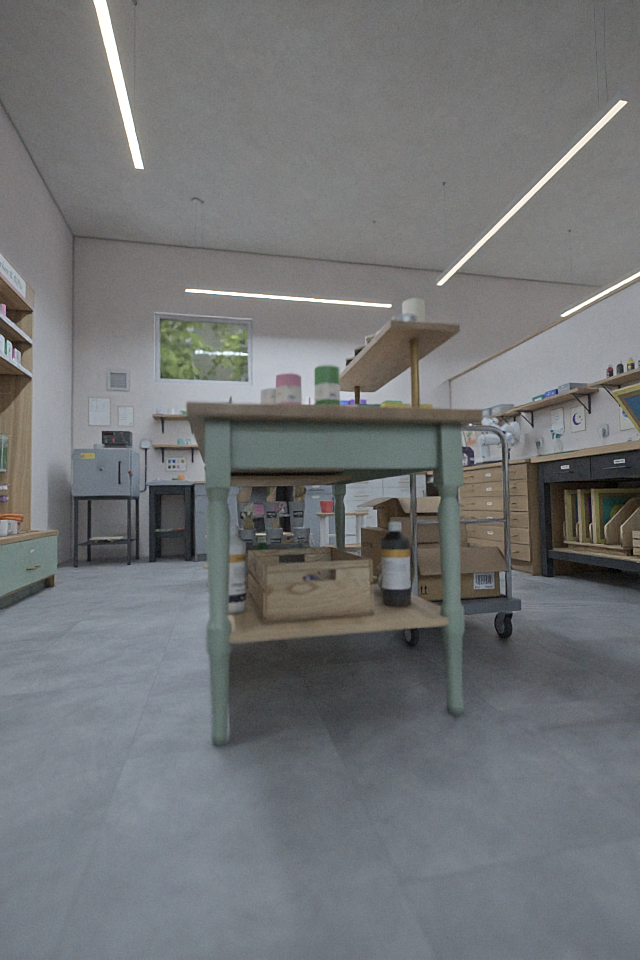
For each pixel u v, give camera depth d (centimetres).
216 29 292.5
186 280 535.6
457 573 122.8
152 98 341.3
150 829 80.9
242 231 509.9
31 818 84.3
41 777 97.0
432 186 442.5
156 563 451.6
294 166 412.9
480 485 403.7
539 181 304.8
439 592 183.5
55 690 143.0
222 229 505.5
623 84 336.8
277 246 541.0
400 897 66.1
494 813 83.4
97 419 507.0
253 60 313.4
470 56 313.4
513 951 57.9
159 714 125.3
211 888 68.2
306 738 111.1
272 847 76.1
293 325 560.1
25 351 333.2
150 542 461.7
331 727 116.3
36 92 334.6
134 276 523.5
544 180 304.2
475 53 311.4
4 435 319.2
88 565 445.9
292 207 470.1
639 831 78.2
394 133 377.9
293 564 121.7
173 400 525.6
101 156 396.9
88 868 72.4
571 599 257.7
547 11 285.4
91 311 511.8
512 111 358.5
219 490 110.4
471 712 123.1
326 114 358.2
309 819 82.7
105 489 438.1
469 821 81.4
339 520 235.9
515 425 439.0
